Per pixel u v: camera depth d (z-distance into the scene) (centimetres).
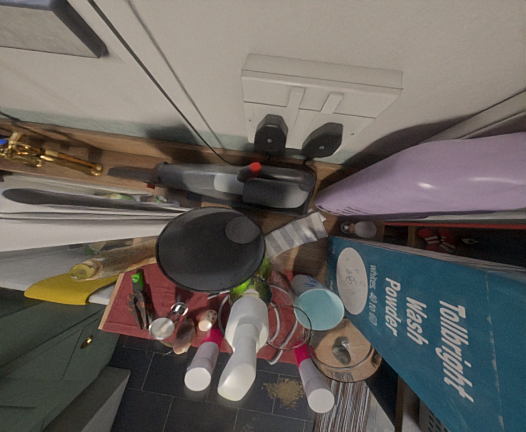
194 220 13.7
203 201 30.5
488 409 8.2
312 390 19.2
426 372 11.1
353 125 12.9
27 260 41.8
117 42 11.0
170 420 96.5
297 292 20.8
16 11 9.3
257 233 29.4
